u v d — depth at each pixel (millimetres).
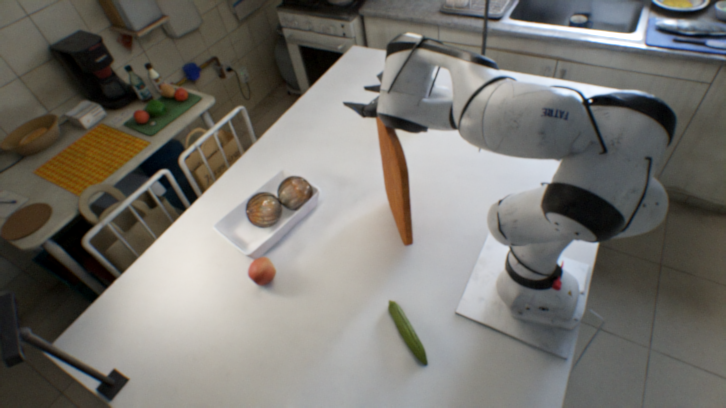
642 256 2025
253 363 1082
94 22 2113
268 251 1321
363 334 1100
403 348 1063
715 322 1777
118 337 1178
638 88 1841
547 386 964
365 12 2237
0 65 1836
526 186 1378
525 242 835
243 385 1047
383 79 801
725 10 1716
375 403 983
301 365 1064
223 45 2851
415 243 1276
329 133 1687
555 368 988
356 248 1289
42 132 1944
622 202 511
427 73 781
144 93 2045
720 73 1646
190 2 2429
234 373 1070
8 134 1884
